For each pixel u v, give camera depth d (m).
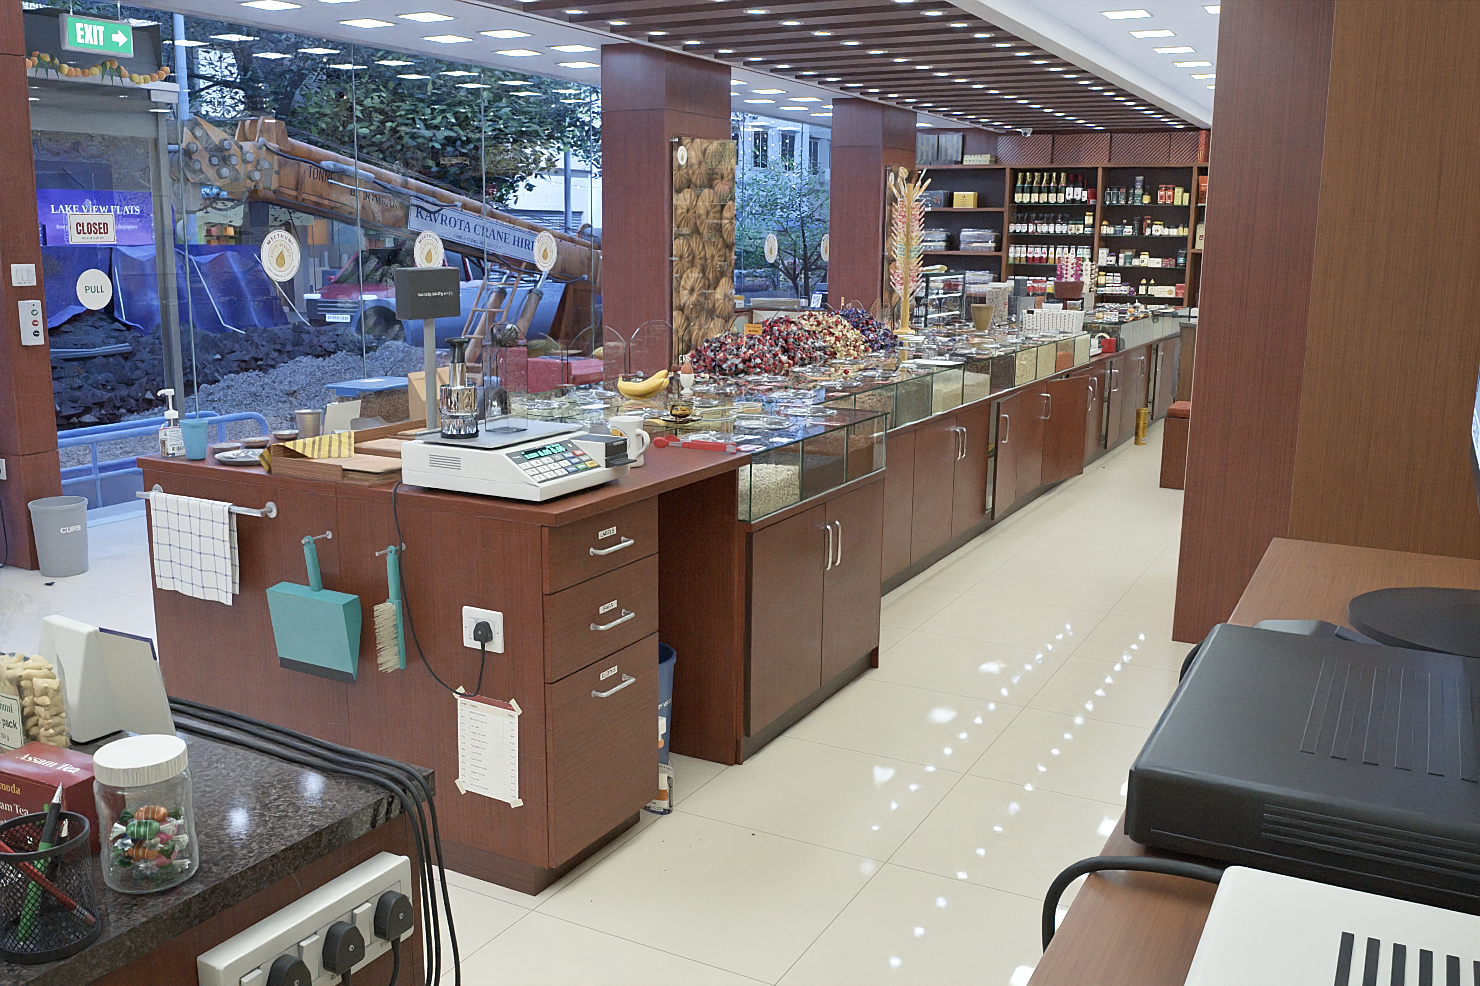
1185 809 0.581
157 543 3.279
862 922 2.844
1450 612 0.941
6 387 5.530
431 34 7.491
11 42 5.322
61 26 5.866
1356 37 1.295
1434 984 0.434
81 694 1.469
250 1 6.365
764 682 3.716
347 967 1.266
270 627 3.209
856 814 3.380
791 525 3.765
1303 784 0.566
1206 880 0.552
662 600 3.695
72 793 1.193
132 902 1.134
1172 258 12.860
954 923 2.842
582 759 2.948
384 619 2.919
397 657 2.961
